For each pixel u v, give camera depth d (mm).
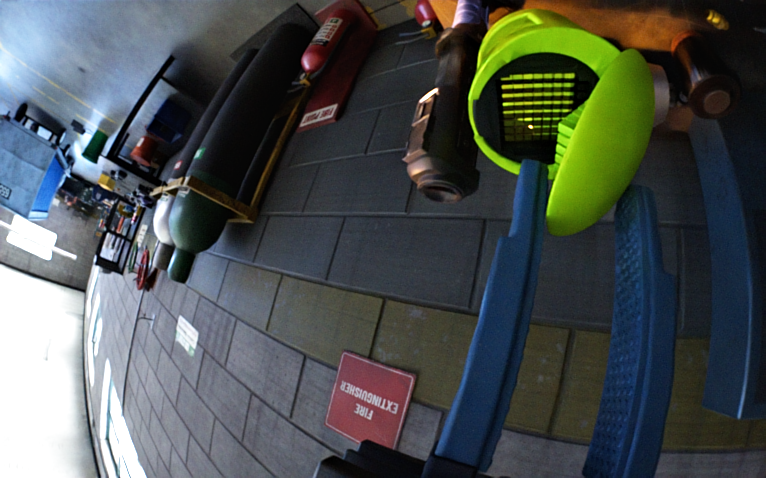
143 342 1484
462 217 642
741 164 228
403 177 771
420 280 634
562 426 381
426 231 673
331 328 709
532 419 412
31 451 1151
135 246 2200
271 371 761
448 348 544
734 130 241
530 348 466
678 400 287
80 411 2647
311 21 1216
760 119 209
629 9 254
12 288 4337
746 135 226
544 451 376
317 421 622
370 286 696
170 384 1088
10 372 1928
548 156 144
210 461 764
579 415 374
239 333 902
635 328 75
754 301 179
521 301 86
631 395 63
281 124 1322
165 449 957
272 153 1153
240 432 739
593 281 448
